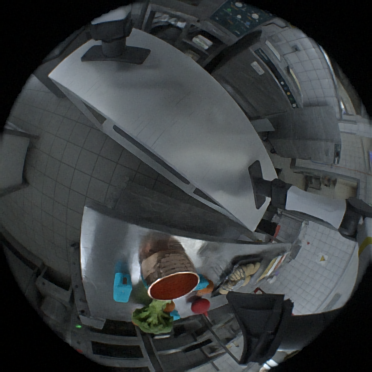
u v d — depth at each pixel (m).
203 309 0.329
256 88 0.736
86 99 0.141
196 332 1.072
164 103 0.223
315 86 0.451
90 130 0.713
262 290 1.757
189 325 0.966
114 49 0.092
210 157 0.304
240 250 0.409
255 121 1.326
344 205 0.100
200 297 0.399
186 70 0.215
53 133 0.508
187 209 1.057
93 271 0.189
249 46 0.337
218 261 0.364
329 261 0.793
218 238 0.370
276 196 0.303
